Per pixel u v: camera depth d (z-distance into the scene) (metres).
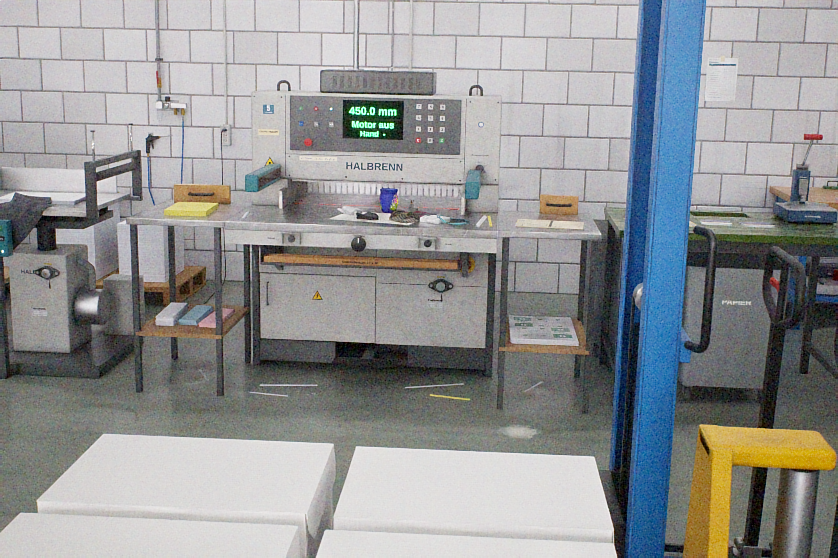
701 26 2.550
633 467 2.803
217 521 1.292
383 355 5.858
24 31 7.684
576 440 4.825
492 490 1.362
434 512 1.293
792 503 2.040
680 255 2.669
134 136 7.781
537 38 7.409
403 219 5.233
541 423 5.038
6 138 7.862
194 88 7.672
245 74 7.621
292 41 7.545
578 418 5.118
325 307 5.735
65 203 5.538
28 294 5.707
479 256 5.607
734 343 5.250
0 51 7.729
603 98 7.455
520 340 5.212
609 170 7.563
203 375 5.654
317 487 1.364
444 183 5.569
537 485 1.381
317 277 5.703
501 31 7.415
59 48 7.690
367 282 5.687
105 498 1.312
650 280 2.689
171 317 5.398
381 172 5.576
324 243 5.091
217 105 7.684
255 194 5.655
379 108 5.498
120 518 1.258
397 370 5.825
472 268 5.623
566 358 6.127
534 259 7.734
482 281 5.634
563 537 1.261
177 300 7.145
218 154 7.759
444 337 5.716
